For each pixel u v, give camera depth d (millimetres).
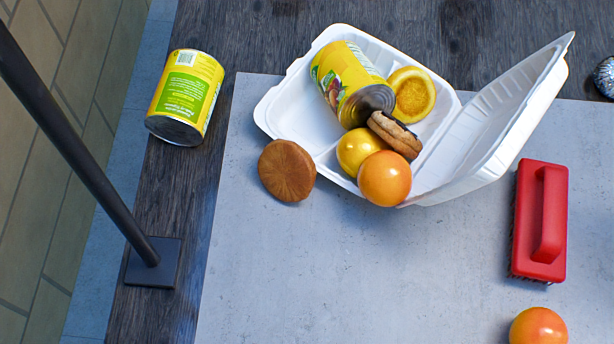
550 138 812
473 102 767
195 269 724
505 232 753
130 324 695
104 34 1442
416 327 701
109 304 1409
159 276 708
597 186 783
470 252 741
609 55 874
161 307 704
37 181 1174
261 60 856
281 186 747
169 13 1775
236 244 738
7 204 1067
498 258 738
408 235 748
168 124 747
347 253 737
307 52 863
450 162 736
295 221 753
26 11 1063
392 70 819
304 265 729
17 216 1108
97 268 1444
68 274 1376
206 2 898
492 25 892
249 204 761
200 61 765
